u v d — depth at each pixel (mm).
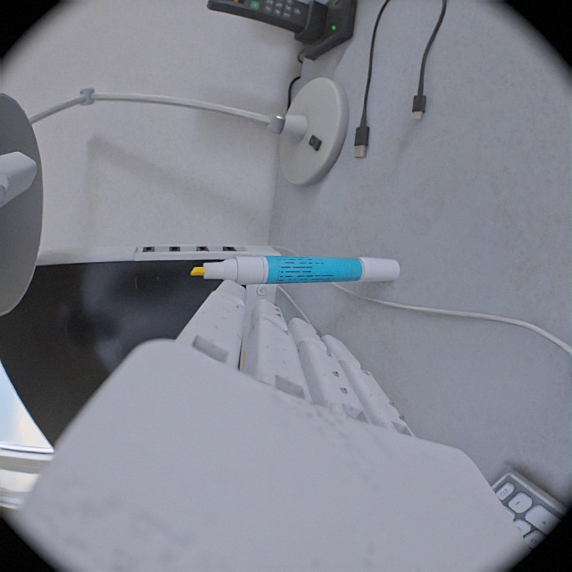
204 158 356
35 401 187
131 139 294
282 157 355
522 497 70
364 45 189
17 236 112
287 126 274
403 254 195
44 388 189
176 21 227
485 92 101
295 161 316
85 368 207
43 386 188
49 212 272
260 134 375
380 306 222
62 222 289
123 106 265
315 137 265
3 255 103
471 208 135
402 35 143
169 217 370
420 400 177
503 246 117
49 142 230
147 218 354
